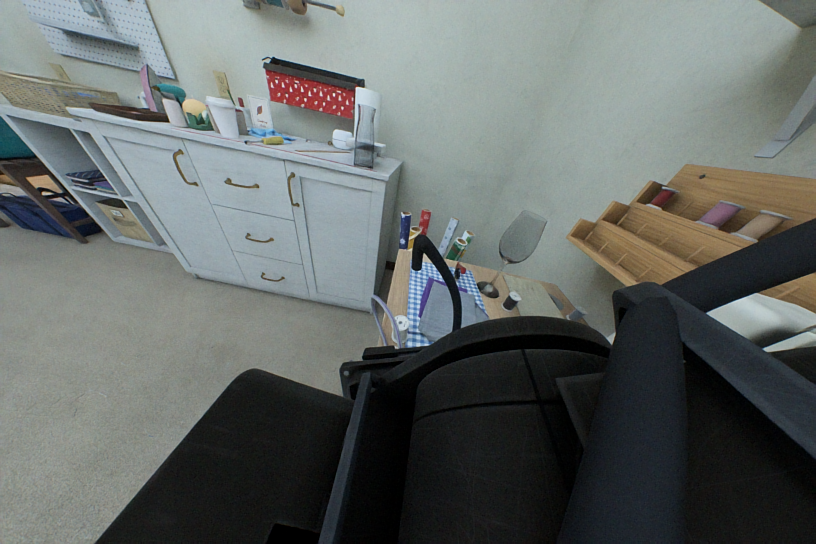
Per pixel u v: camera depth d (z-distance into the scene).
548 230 0.764
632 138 0.487
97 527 0.445
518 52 0.833
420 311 0.400
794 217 0.237
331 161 0.707
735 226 0.290
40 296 0.838
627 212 0.428
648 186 0.392
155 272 1.118
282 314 1.122
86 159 1.016
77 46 0.829
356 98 0.799
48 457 0.505
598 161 0.582
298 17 0.788
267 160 0.693
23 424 0.537
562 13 0.744
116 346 0.773
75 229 1.096
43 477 0.477
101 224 1.136
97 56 0.853
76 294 0.892
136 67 0.882
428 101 0.975
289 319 1.108
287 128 1.072
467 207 1.341
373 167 0.780
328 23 0.800
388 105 0.993
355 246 0.940
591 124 0.628
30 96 0.737
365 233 0.892
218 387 0.766
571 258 0.630
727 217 0.285
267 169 0.714
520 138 1.056
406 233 0.821
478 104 0.971
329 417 0.066
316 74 0.826
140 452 0.568
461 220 1.406
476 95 0.947
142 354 0.778
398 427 0.063
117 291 0.963
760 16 0.292
